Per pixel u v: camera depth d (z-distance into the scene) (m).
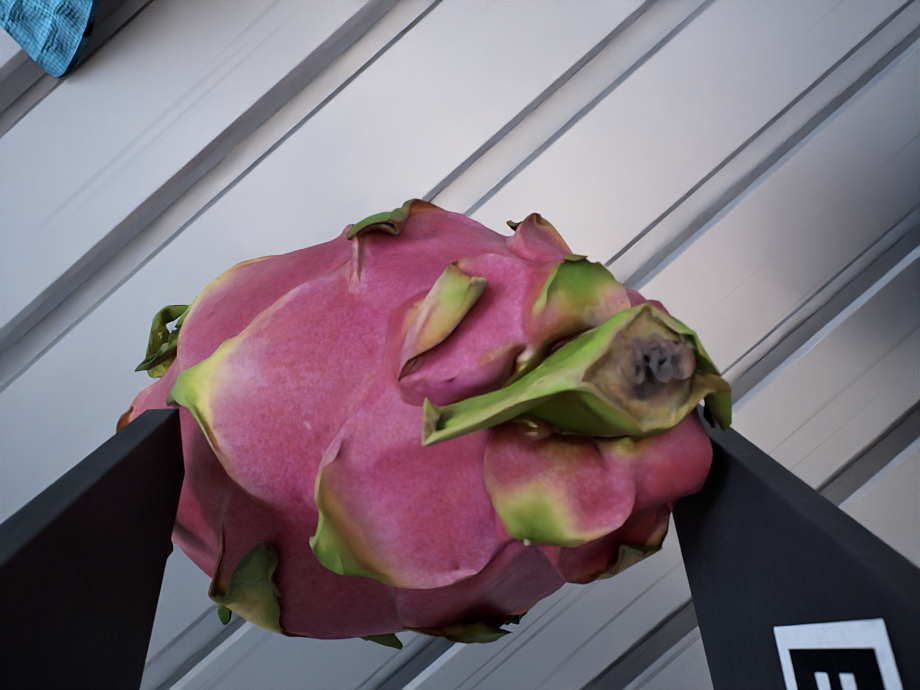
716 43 0.162
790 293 0.171
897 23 0.177
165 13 0.152
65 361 0.159
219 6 0.152
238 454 0.089
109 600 0.073
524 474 0.073
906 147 0.169
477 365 0.077
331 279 0.095
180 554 0.167
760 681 0.072
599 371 0.062
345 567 0.076
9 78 0.153
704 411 0.084
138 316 0.159
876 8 0.164
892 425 0.190
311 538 0.076
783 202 0.168
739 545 0.076
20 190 0.154
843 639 0.057
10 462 0.161
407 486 0.080
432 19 0.156
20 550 0.057
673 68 0.162
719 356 0.171
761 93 0.164
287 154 0.157
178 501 0.094
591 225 0.165
